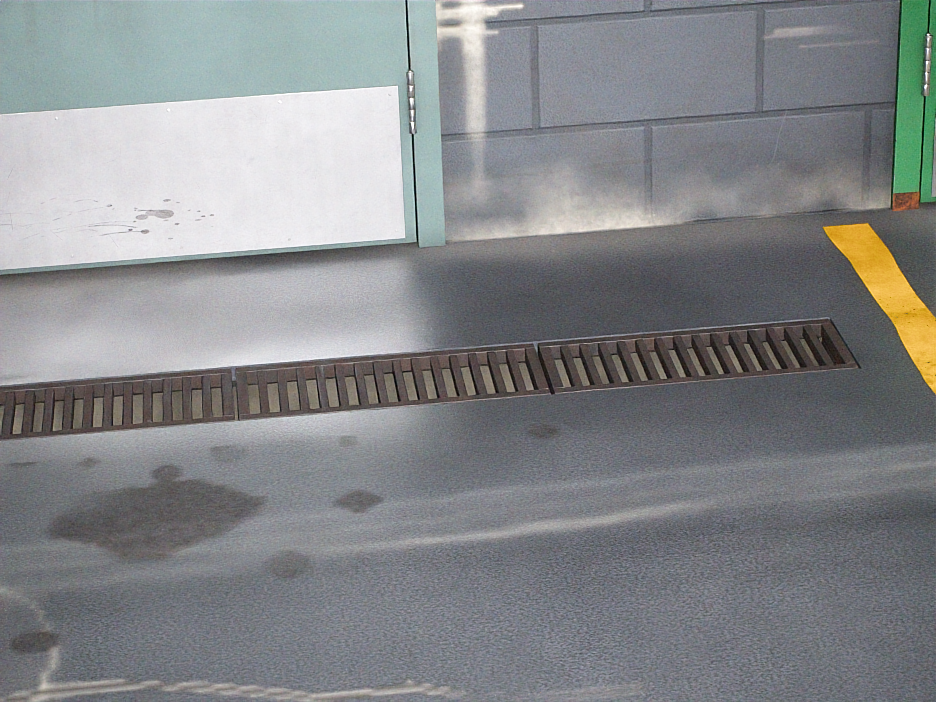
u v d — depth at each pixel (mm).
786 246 4268
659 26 4202
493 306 4078
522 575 3272
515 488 3495
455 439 3641
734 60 4247
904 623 3128
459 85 4205
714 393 3752
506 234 4339
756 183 4355
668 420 3674
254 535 3397
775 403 3713
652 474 3519
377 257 4287
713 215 4372
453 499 3472
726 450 3579
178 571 3313
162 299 4152
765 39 4237
